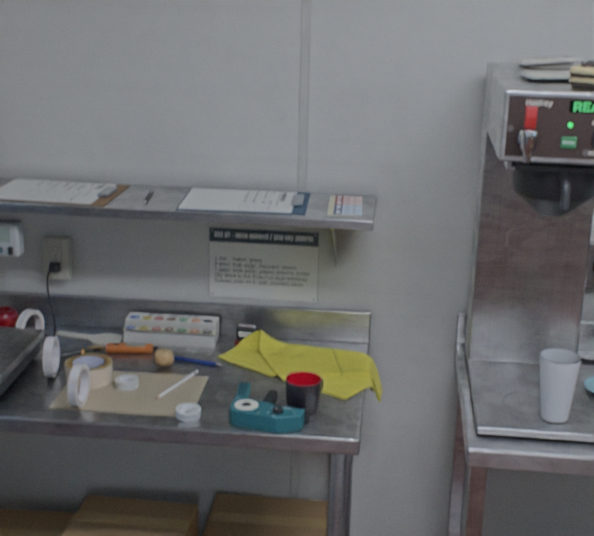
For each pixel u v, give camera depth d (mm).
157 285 2877
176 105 2718
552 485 2949
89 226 2842
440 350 2857
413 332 2848
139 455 3044
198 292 2872
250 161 2745
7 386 2481
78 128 2761
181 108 2719
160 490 3074
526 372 2565
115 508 2798
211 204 2580
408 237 2768
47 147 2785
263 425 2320
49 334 2853
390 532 3044
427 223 2751
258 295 2854
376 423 2942
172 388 2520
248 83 2682
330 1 2601
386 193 2737
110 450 3048
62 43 2696
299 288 2837
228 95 2697
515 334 2596
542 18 2566
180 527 2715
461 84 2633
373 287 2820
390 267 2798
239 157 2744
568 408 2293
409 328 2846
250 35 2645
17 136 2784
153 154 2764
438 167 2703
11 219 2857
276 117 2702
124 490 3085
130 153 2769
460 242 2758
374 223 2765
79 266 2881
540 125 2076
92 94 2730
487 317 2589
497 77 2257
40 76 2728
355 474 2998
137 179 2789
